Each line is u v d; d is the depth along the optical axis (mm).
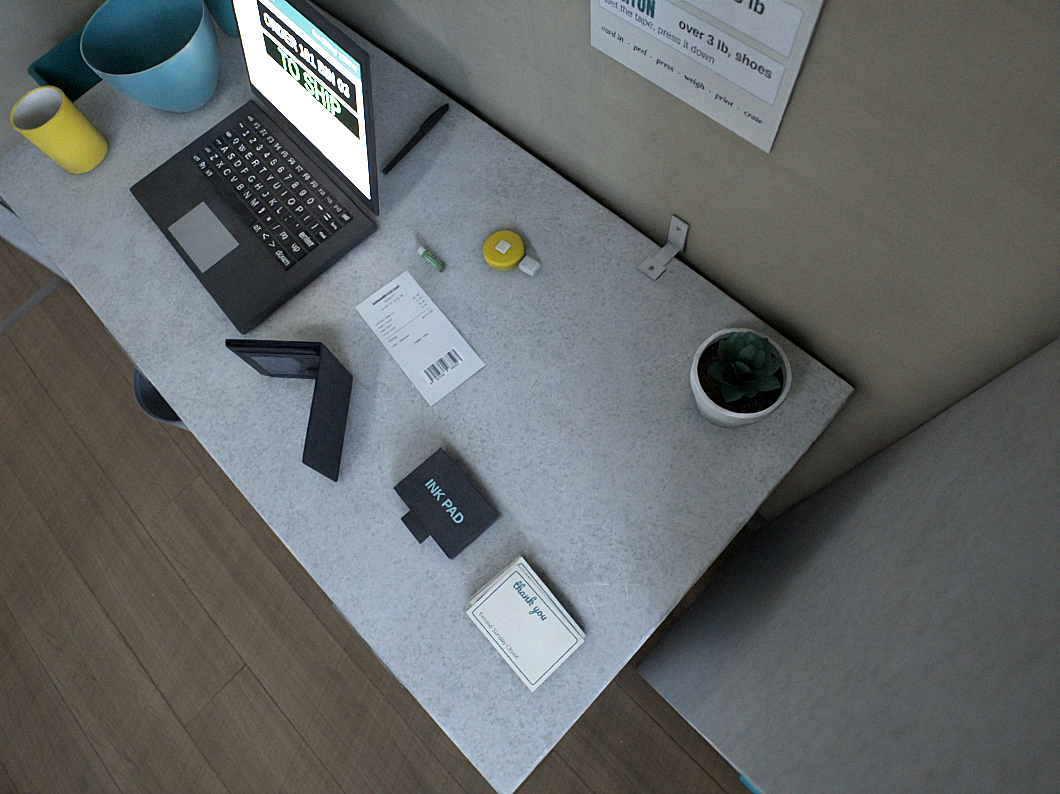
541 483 697
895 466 622
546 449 710
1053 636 208
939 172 450
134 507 1538
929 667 266
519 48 720
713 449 691
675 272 771
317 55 708
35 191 928
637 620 638
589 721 1276
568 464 701
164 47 953
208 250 834
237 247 831
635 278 773
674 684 776
